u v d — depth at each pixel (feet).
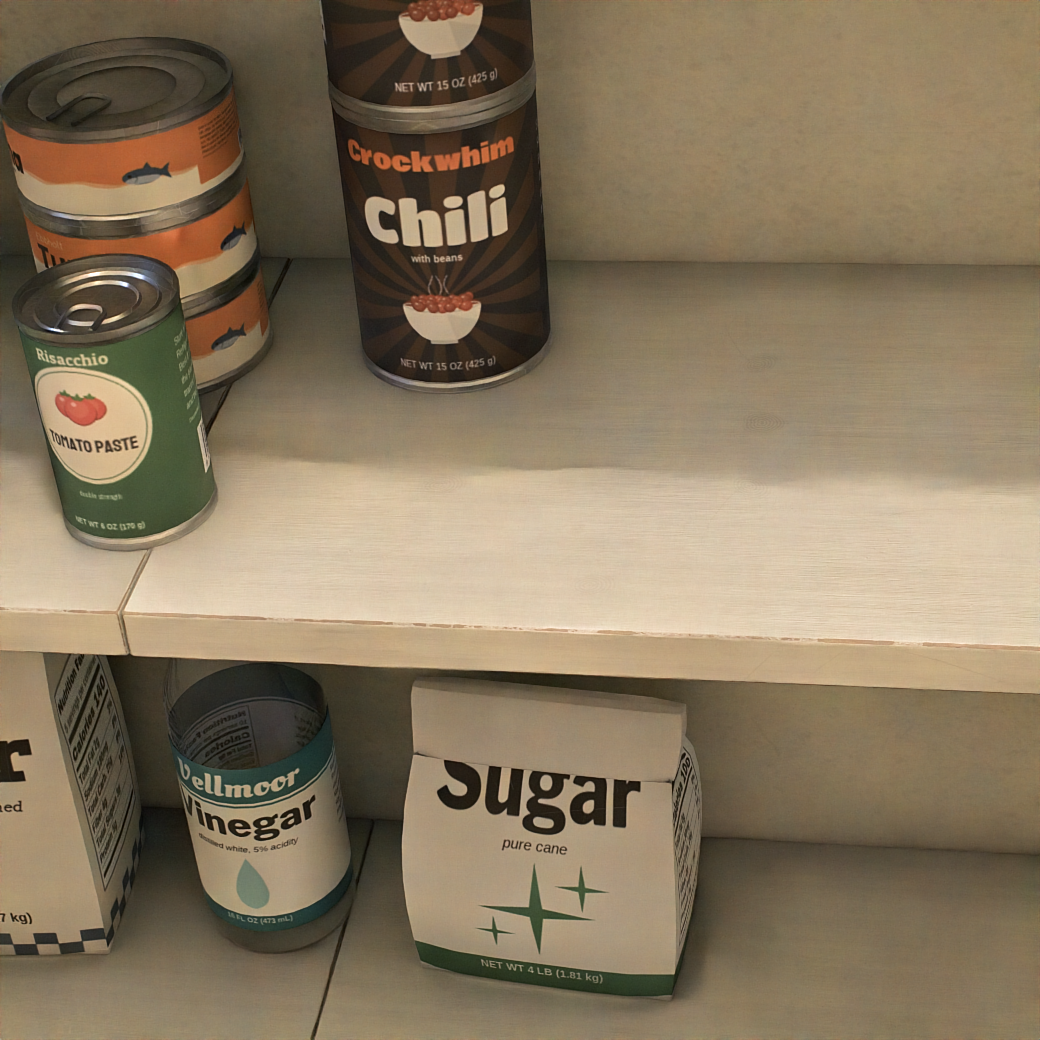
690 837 3.025
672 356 2.499
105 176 2.305
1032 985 3.044
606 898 2.942
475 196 2.310
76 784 3.026
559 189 2.677
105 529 2.215
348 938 3.213
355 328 2.609
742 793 3.293
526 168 2.347
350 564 2.180
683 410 2.394
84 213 2.338
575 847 2.920
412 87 2.225
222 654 2.150
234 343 2.495
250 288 2.498
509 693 2.941
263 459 2.364
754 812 3.315
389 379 2.482
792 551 2.148
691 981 3.094
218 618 2.121
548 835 2.925
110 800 3.177
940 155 2.571
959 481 2.236
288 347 2.579
